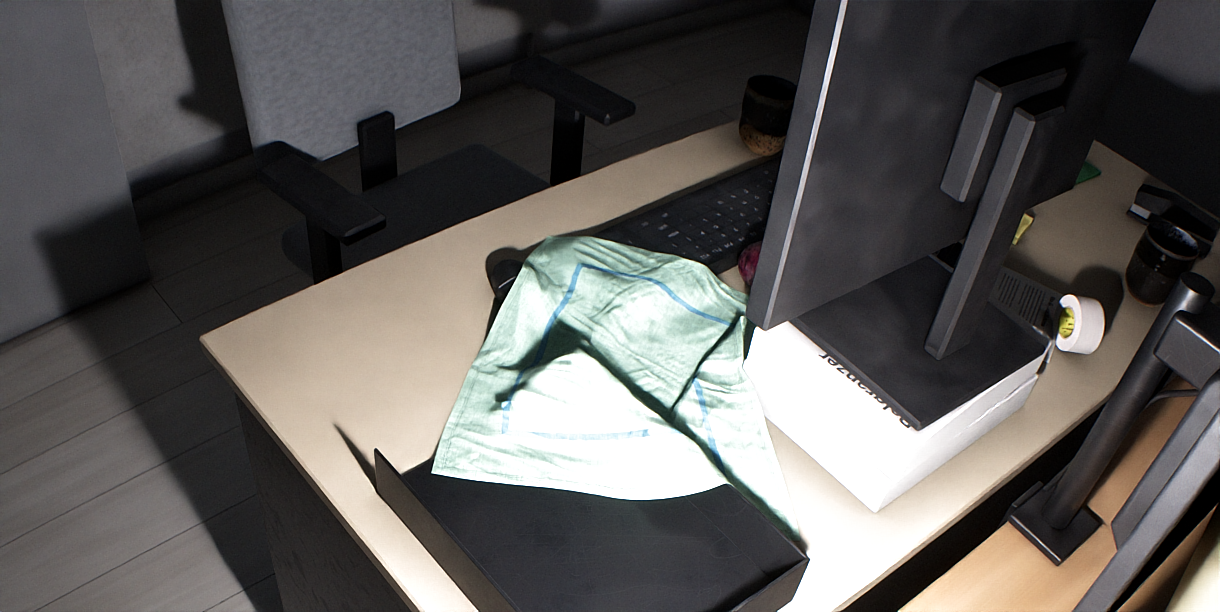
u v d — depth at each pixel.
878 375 0.965
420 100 1.750
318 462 1.070
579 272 1.212
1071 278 1.236
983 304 0.939
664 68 3.010
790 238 0.775
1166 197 1.273
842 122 0.700
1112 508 1.002
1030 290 1.218
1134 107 2.453
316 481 1.057
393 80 1.689
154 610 1.878
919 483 1.029
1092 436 0.881
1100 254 1.271
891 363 0.975
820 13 0.629
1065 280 1.233
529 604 0.954
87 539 1.981
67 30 1.873
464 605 0.961
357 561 1.109
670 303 1.183
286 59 1.541
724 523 0.983
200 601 1.885
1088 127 0.920
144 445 2.119
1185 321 0.725
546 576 0.971
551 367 1.070
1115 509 1.001
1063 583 0.948
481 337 1.173
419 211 1.725
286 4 1.480
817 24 0.637
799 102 0.690
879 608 1.311
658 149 1.405
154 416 2.167
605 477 1.035
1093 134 0.938
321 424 1.101
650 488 1.006
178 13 2.151
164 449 2.110
